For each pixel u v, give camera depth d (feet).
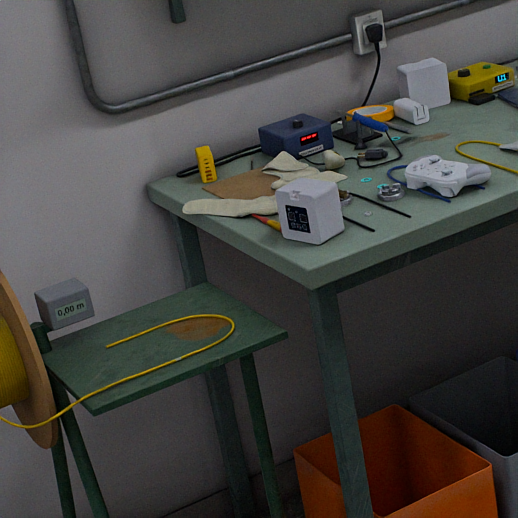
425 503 8.710
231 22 9.398
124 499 10.047
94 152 9.166
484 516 9.001
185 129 9.452
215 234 8.544
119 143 9.237
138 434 9.951
